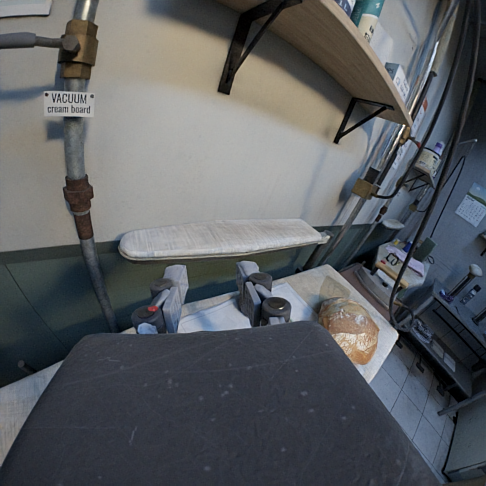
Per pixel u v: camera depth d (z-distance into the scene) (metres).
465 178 1.141
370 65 0.228
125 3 0.133
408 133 0.527
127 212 0.354
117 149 0.272
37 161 0.209
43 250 0.292
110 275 0.424
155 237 0.316
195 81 0.260
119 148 0.273
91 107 0.167
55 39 0.091
